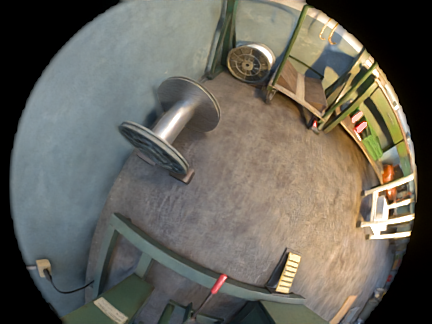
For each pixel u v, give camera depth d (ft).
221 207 2.121
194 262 1.904
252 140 2.414
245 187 2.206
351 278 1.652
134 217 2.018
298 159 2.381
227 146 2.360
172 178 2.195
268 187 2.221
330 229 2.065
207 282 1.518
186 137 2.375
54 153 0.659
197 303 1.706
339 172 2.395
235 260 1.933
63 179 0.926
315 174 2.330
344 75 1.047
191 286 1.794
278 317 0.914
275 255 1.957
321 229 2.067
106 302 0.605
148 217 2.033
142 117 2.033
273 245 1.999
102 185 1.822
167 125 1.577
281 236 2.036
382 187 1.300
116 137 1.697
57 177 0.805
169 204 2.098
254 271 1.888
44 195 0.593
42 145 0.420
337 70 1.429
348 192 2.287
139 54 1.000
